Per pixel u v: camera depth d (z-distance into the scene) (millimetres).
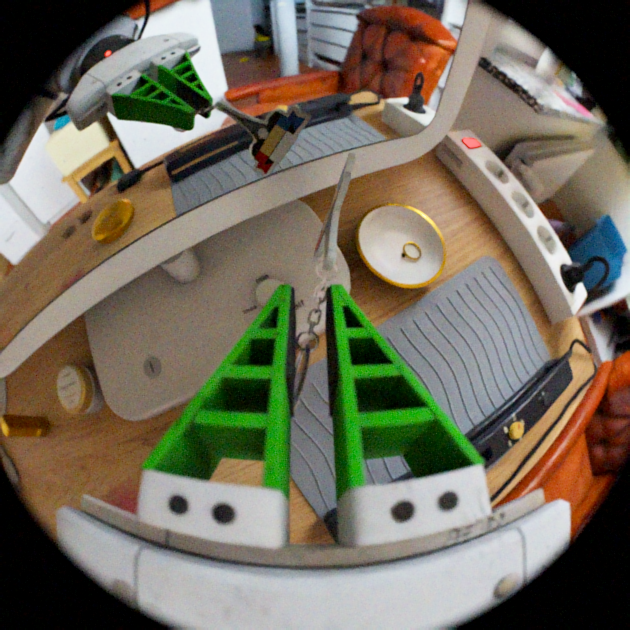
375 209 251
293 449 205
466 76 112
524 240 245
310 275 224
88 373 192
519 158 460
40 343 128
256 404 73
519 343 237
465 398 220
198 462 60
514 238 259
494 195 257
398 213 260
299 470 200
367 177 288
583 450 481
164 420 207
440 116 145
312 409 215
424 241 257
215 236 232
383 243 258
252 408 75
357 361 81
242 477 197
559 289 220
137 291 215
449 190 291
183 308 212
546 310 249
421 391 59
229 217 151
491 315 244
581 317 1064
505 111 371
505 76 208
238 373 64
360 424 54
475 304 247
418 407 59
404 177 292
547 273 230
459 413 216
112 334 202
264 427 53
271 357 79
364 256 235
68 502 161
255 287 220
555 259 226
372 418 55
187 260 195
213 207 137
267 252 229
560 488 430
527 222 237
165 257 149
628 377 372
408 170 296
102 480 180
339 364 66
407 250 257
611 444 413
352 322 83
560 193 1252
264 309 82
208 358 202
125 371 194
